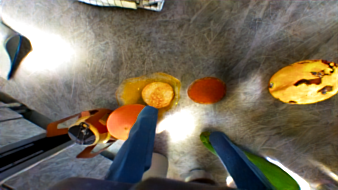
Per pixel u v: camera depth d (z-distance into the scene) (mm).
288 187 158
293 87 143
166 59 174
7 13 181
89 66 192
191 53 167
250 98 177
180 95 189
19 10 178
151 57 176
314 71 134
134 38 170
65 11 170
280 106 175
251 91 173
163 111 200
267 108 178
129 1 137
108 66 188
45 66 202
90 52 184
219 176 232
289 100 155
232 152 103
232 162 98
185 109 195
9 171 389
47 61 198
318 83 135
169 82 184
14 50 197
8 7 178
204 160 224
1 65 205
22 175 744
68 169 911
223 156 108
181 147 221
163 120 207
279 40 149
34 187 726
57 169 872
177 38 163
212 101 166
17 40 191
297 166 203
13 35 180
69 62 194
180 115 200
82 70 196
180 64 174
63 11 170
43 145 507
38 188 731
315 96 142
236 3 143
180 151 224
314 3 134
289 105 173
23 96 228
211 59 166
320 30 141
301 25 142
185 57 170
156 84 172
